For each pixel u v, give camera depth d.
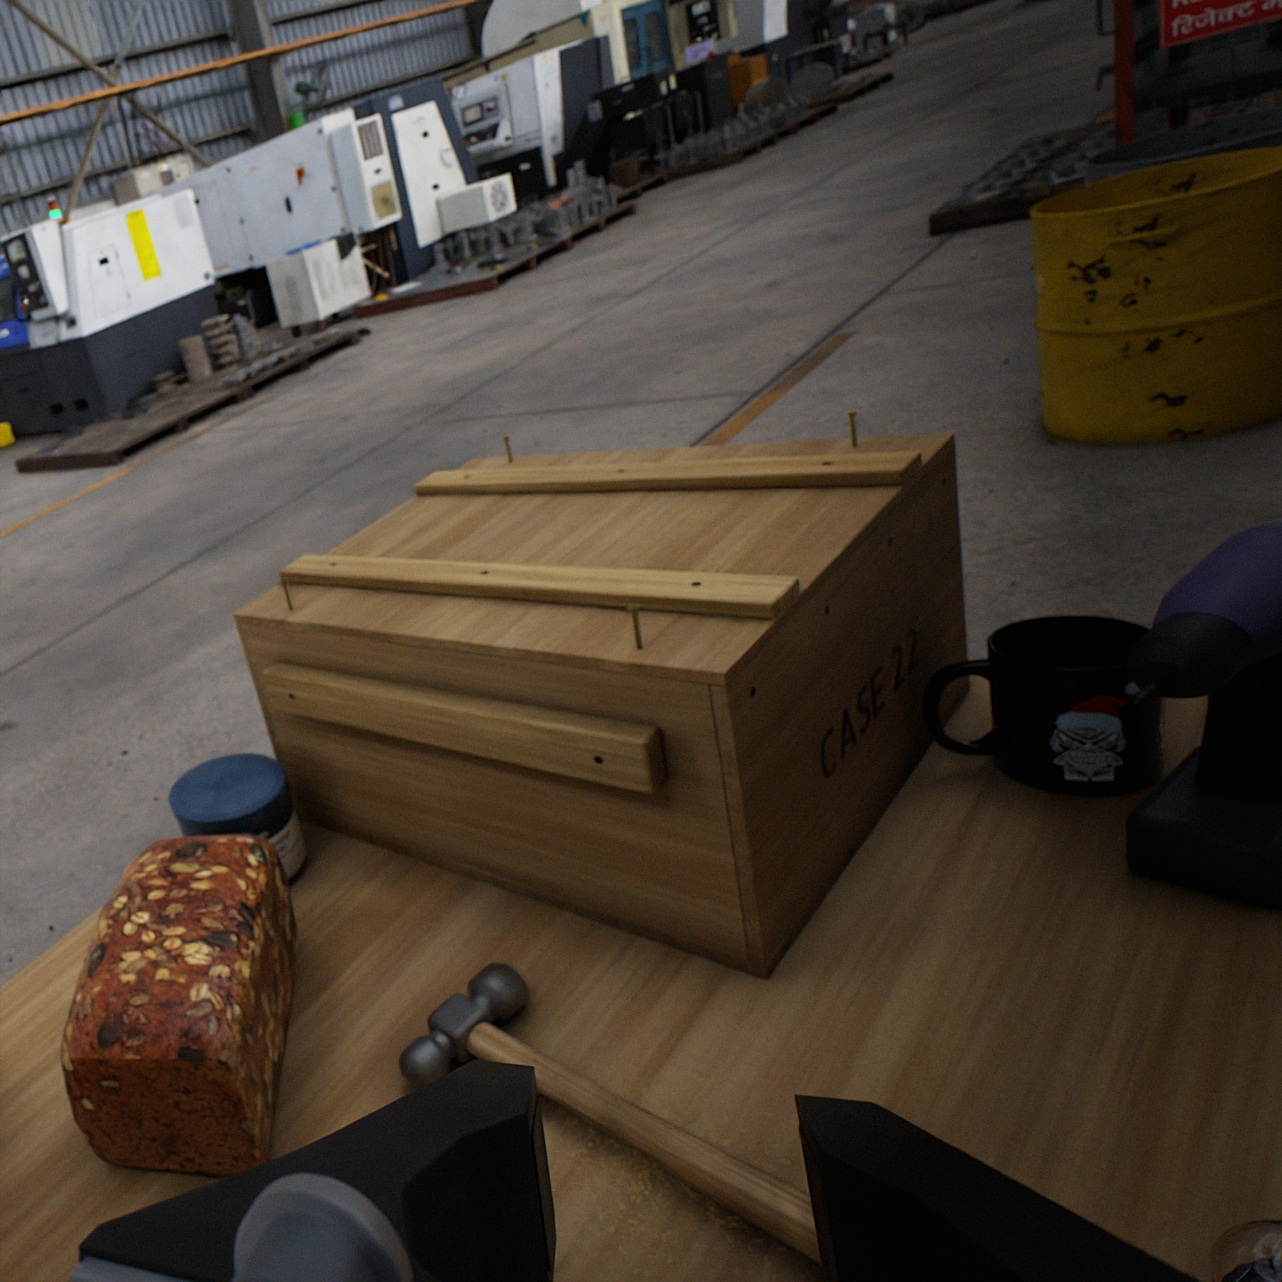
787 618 0.602
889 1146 0.119
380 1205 0.113
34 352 8.516
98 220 7.885
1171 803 0.592
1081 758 0.663
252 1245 0.095
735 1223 0.503
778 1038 0.586
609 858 0.681
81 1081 0.630
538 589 0.714
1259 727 0.567
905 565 0.706
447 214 9.919
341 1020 0.710
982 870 0.645
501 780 0.729
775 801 0.611
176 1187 0.631
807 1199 0.480
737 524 0.725
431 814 0.804
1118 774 0.658
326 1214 0.091
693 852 0.627
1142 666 0.522
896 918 0.634
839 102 12.044
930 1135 0.121
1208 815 0.576
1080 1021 0.536
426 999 0.702
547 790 0.699
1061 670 0.651
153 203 8.185
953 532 0.757
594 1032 0.632
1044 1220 0.101
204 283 8.551
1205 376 2.311
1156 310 2.312
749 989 0.623
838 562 0.639
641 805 0.642
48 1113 0.722
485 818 0.758
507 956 0.713
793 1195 0.483
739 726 0.576
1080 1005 0.544
